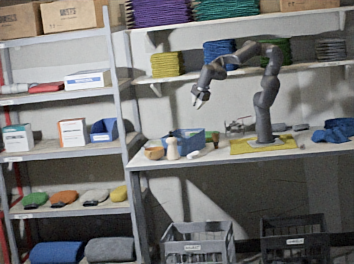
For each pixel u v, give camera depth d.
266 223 4.215
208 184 4.490
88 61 4.439
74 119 4.236
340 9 3.798
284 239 3.857
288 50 3.967
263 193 4.439
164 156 3.931
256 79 4.277
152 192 4.570
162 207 4.583
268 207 4.455
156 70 4.116
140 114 4.461
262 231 4.207
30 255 4.408
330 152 3.575
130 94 4.441
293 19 4.151
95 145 4.165
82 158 4.602
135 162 3.869
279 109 4.295
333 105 4.229
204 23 3.954
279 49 3.777
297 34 4.168
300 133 4.097
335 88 4.202
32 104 4.576
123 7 4.286
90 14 3.967
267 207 4.456
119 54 4.392
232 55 3.786
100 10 4.065
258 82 4.279
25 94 4.179
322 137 3.741
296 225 4.190
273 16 3.875
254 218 4.488
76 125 4.186
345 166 4.303
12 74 4.552
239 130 4.265
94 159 4.588
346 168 4.305
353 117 4.223
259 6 4.169
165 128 4.453
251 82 4.287
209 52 4.032
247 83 4.293
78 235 4.740
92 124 4.534
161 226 4.615
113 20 4.348
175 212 4.575
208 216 4.541
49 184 4.689
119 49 4.385
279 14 3.866
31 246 4.792
